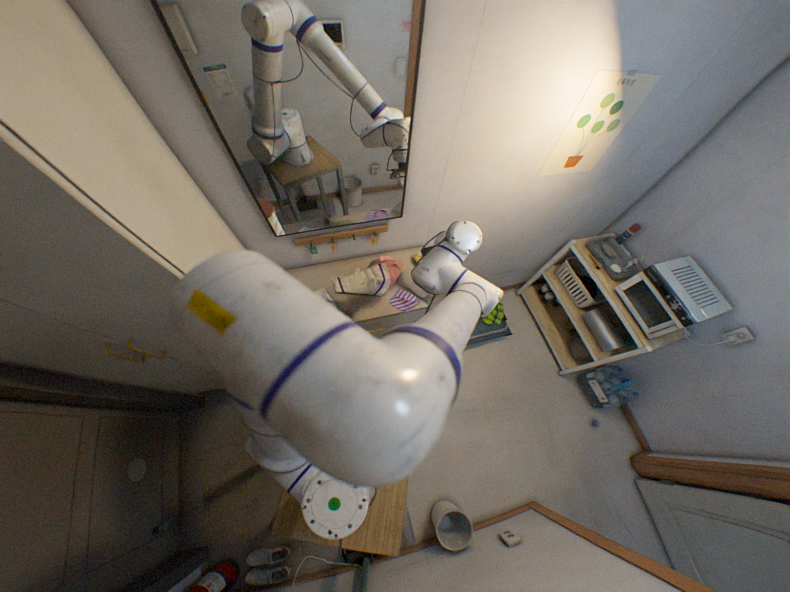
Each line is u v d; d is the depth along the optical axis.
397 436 0.172
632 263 1.383
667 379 1.446
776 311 0.907
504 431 1.711
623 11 0.535
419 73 0.607
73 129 0.341
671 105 0.832
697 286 1.100
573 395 1.841
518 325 2.102
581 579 0.787
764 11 0.569
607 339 1.603
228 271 0.221
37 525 0.725
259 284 0.220
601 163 1.060
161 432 1.448
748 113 0.847
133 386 1.192
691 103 0.835
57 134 0.314
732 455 1.121
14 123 0.257
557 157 0.974
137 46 0.420
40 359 0.730
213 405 1.707
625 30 0.579
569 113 0.799
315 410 0.172
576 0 0.506
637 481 1.536
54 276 0.458
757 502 0.901
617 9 0.530
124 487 1.106
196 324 0.206
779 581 0.856
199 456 1.548
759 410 1.000
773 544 0.858
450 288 0.699
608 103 0.786
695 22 0.571
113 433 1.143
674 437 1.435
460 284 0.680
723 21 0.576
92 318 0.618
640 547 1.366
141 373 1.059
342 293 1.171
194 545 1.314
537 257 1.817
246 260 0.239
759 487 0.914
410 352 0.236
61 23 0.324
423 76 0.616
